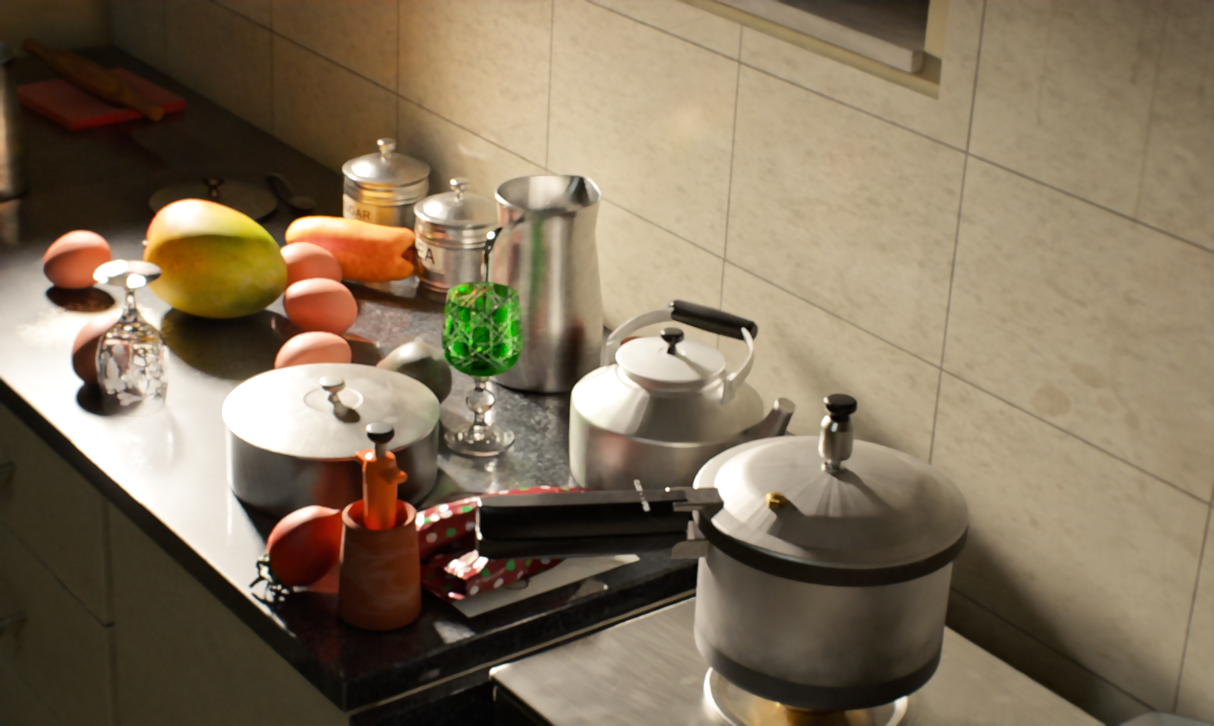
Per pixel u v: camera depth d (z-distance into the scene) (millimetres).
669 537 1627
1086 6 1741
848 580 1565
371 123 2667
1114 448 1816
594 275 2192
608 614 1869
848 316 2046
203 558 1878
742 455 1689
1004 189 1853
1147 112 1714
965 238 1902
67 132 2851
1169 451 1770
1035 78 1799
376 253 2401
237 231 2279
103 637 2222
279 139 2864
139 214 2598
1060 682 1925
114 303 2357
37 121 2884
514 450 2088
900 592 1591
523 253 2158
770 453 1673
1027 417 1889
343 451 1915
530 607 1828
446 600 1828
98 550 2182
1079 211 1792
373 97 2650
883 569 1566
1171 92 1692
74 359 2148
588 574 1880
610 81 2263
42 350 2240
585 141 2321
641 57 2213
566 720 1679
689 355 2001
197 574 1892
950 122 1887
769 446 1689
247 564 1870
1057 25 1769
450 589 1823
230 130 2889
